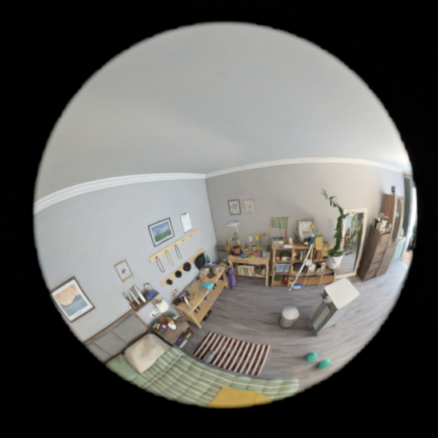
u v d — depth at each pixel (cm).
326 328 77.1
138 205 128.0
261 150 126.1
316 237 174.0
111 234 91.6
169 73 14.5
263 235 248.5
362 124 21.6
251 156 153.3
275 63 12.1
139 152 65.2
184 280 190.0
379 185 91.2
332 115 32.5
